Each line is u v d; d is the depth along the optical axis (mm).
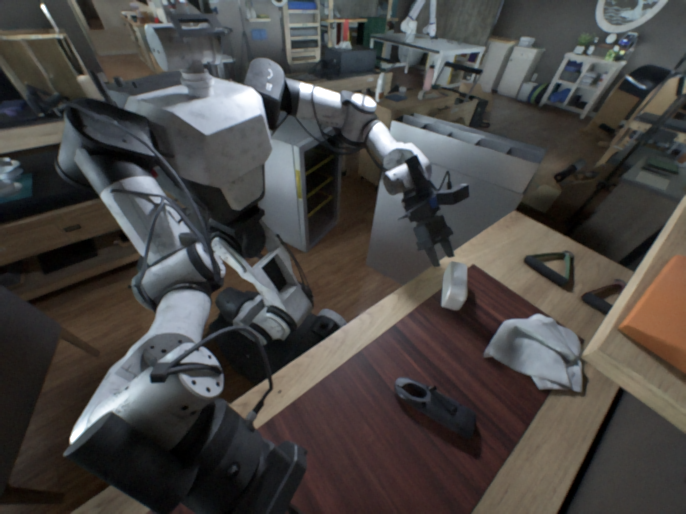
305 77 4114
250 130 603
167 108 492
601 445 524
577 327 703
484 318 706
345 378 583
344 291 1834
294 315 972
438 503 448
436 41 5158
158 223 450
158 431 236
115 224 1582
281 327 965
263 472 297
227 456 261
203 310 401
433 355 629
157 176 697
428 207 671
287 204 1800
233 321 1297
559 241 945
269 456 307
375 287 1871
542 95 4920
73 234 1484
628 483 408
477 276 809
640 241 1587
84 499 1062
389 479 467
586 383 602
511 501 456
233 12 4337
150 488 208
